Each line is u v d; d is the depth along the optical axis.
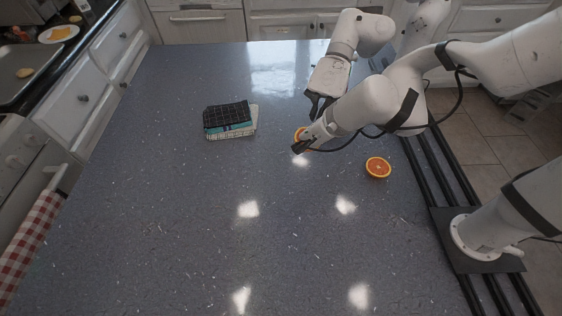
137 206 0.771
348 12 0.649
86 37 1.056
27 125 0.789
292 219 0.734
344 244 0.687
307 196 0.779
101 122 1.156
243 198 0.780
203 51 1.298
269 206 0.761
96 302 0.617
